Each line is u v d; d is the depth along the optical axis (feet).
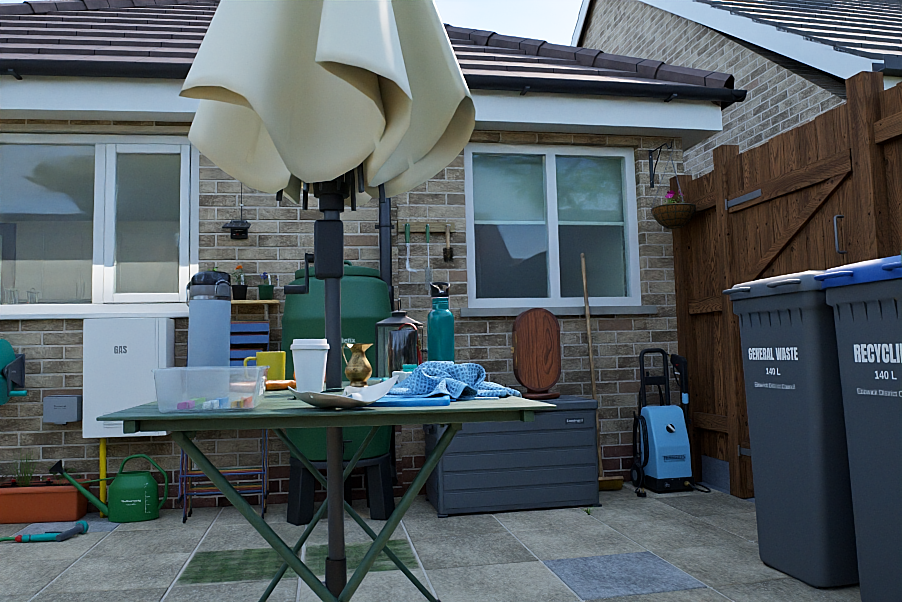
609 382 14.409
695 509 11.747
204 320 4.465
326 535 10.713
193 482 12.878
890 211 9.332
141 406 4.197
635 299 14.871
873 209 9.320
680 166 15.076
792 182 11.024
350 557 9.512
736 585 7.929
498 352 14.054
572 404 12.227
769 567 8.525
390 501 11.826
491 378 13.988
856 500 7.041
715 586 7.969
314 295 11.501
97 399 11.997
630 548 9.586
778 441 8.274
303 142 5.392
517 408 3.861
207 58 5.029
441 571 8.815
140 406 4.198
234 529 11.167
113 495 11.725
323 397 3.725
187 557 9.615
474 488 11.836
